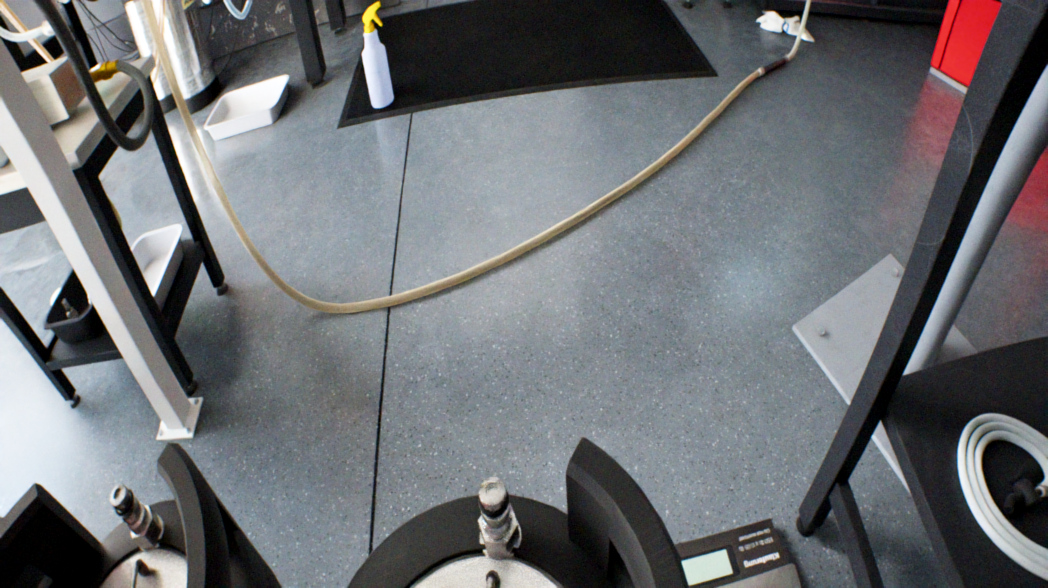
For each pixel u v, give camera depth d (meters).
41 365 1.067
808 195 1.401
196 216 1.237
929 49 2.043
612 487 0.259
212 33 2.482
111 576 0.308
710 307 1.188
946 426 0.598
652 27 2.116
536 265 1.320
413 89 1.936
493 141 1.674
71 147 0.767
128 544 0.325
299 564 0.907
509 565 0.311
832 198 1.387
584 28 2.141
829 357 1.051
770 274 1.231
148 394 1.025
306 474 1.022
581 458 0.271
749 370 1.074
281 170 1.723
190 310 1.351
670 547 0.237
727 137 1.596
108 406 1.162
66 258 1.622
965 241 0.763
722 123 1.646
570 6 2.308
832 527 0.842
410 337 1.218
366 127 1.820
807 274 1.219
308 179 1.664
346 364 1.186
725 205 1.398
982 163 0.401
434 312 1.257
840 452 0.707
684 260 1.285
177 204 1.703
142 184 1.851
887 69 1.895
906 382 0.652
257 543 0.933
